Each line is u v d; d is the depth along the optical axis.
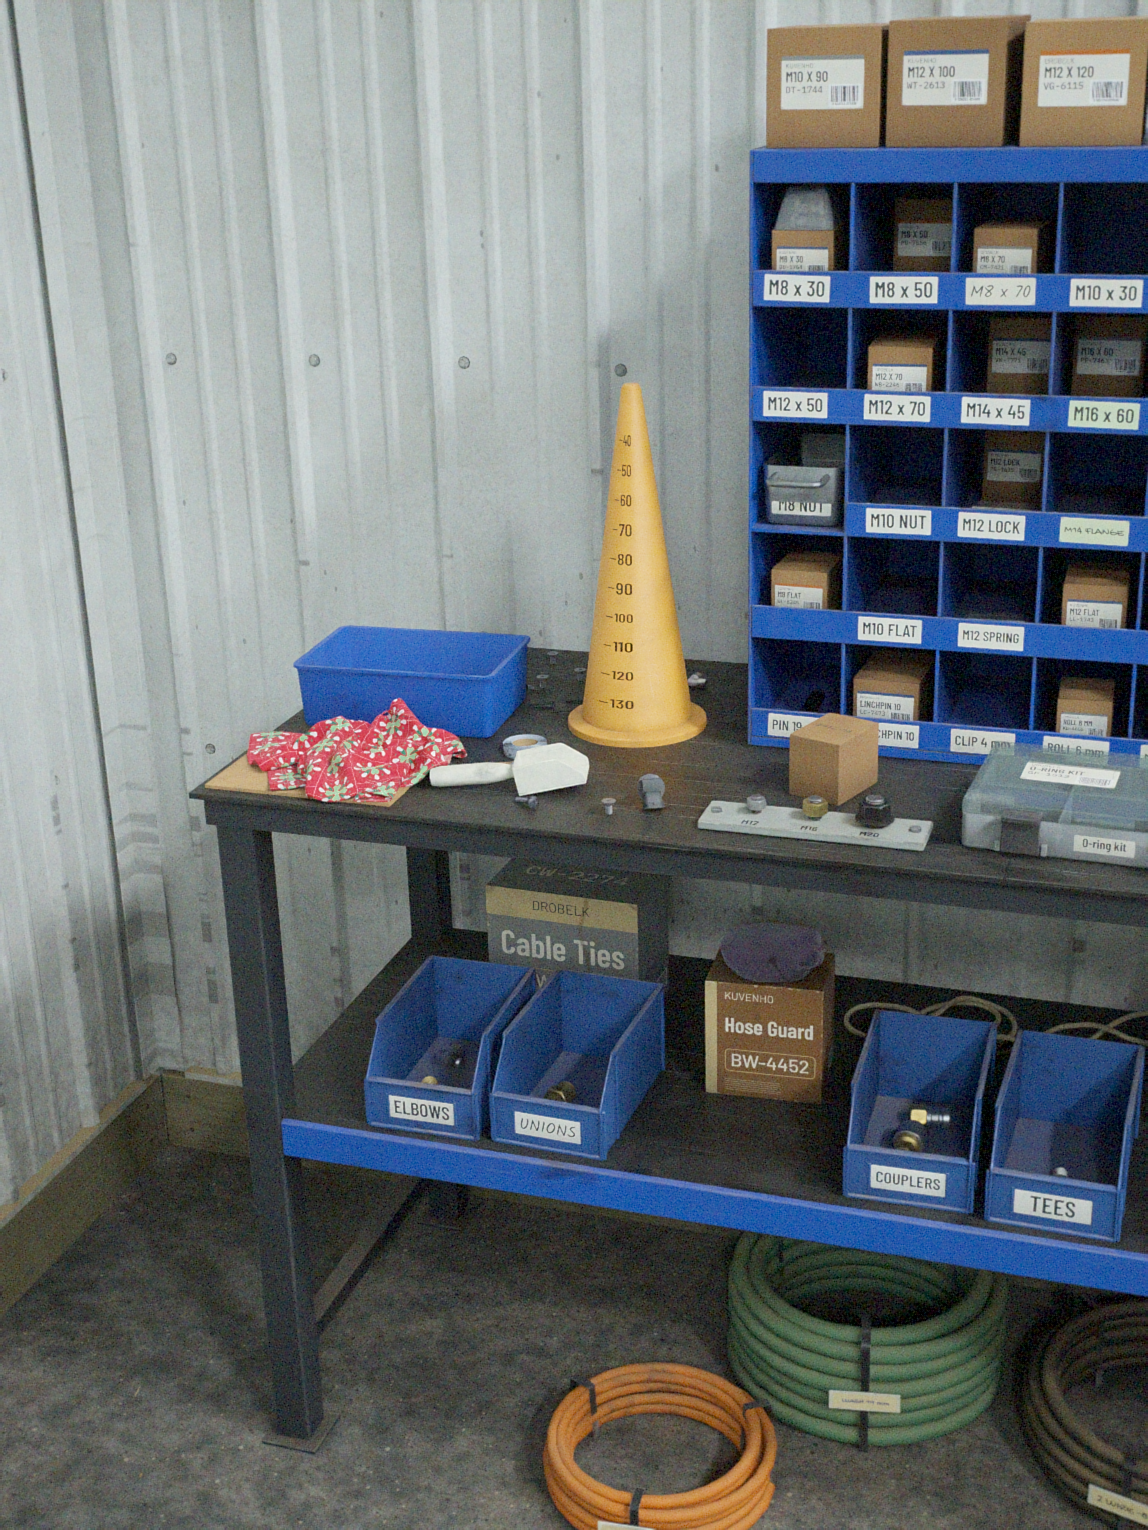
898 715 2.401
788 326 2.451
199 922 3.272
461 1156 2.450
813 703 2.501
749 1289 2.736
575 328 2.714
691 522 2.758
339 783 2.340
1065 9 2.380
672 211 2.616
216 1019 3.307
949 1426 2.673
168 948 3.283
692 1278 3.034
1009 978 2.845
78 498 2.990
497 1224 3.182
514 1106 2.447
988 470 2.413
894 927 2.875
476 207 2.699
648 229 2.631
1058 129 2.118
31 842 2.993
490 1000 2.672
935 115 2.154
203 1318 2.977
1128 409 2.177
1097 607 2.283
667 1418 2.738
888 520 2.305
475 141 2.667
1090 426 2.196
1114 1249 2.220
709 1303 2.975
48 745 2.979
